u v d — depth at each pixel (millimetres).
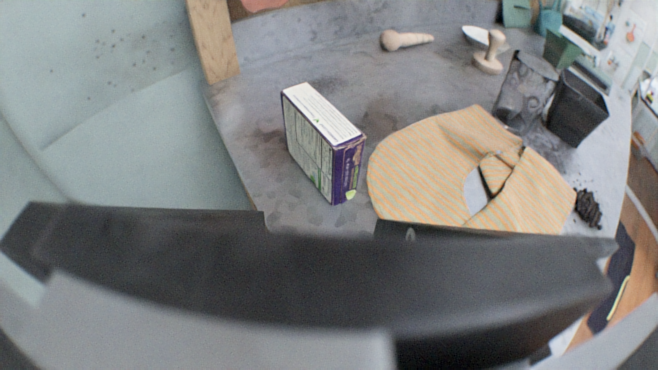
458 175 254
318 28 415
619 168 279
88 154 352
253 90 343
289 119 224
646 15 837
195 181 563
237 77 366
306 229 219
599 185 254
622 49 1424
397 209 229
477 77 391
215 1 271
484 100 348
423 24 531
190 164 523
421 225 67
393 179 249
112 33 259
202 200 617
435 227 58
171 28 316
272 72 372
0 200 156
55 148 294
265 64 389
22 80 182
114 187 433
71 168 339
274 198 237
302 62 391
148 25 289
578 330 773
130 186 458
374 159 264
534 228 212
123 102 344
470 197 241
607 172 271
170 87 384
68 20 192
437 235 56
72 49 226
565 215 218
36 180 265
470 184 250
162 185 512
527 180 243
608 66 1724
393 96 337
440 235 55
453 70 398
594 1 1446
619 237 1043
